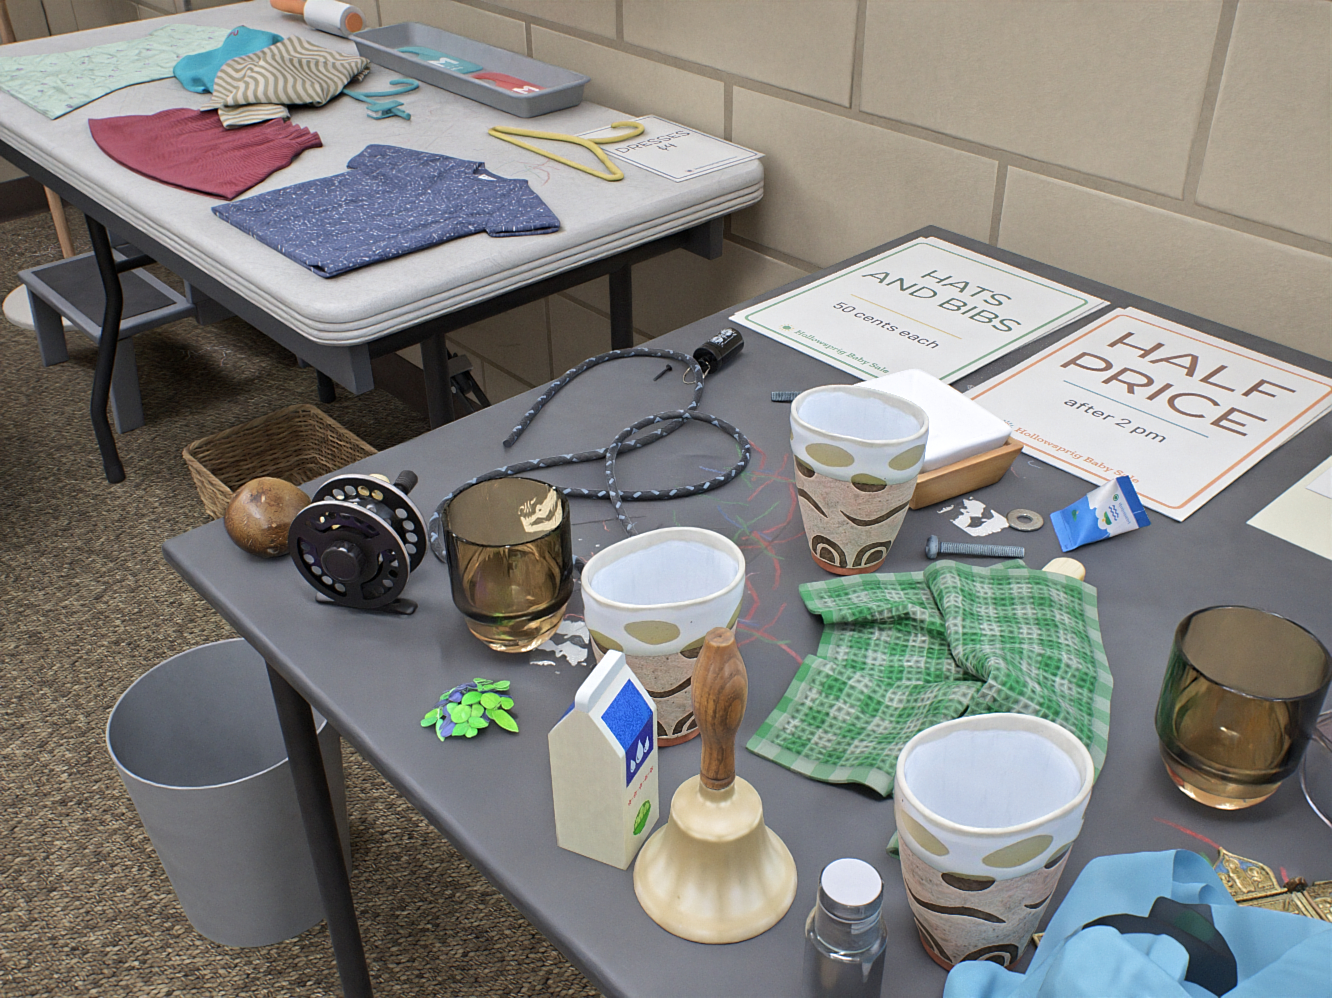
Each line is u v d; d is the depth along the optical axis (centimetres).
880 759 70.9
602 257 142.6
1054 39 125.4
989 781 61.9
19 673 192.4
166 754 154.4
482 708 75.3
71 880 160.2
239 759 162.3
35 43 204.5
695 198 148.4
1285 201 114.8
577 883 66.1
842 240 156.0
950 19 133.1
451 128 167.6
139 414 250.7
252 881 144.9
